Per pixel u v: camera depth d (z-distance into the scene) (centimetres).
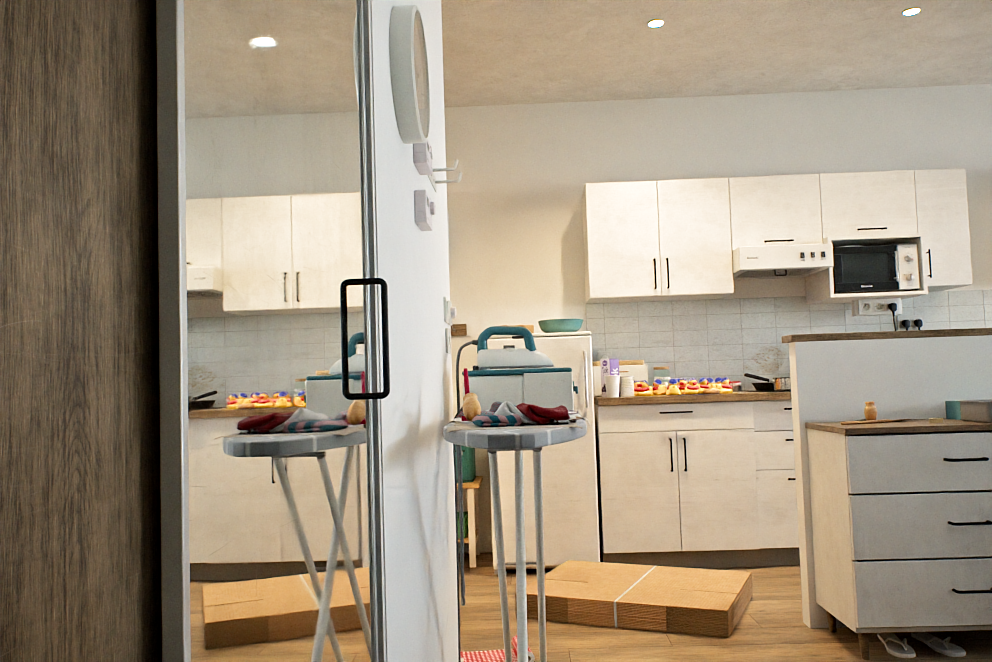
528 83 461.4
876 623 277.8
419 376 200.9
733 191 455.0
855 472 280.8
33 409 51.4
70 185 56.5
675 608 318.1
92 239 59.2
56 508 53.5
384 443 150.0
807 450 322.0
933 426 280.1
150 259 68.2
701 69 448.8
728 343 482.5
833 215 452.4
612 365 435.3
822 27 399.3
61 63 55.9
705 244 453.9
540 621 223.5
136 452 64.6
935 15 389.9
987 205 482.6
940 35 413.5
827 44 420.2
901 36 413.2
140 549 64.7
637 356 483.9
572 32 395.7
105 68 61.9
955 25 402.0
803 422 322.7
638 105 492.9
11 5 50.6
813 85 479.5
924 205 451.1
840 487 288.8
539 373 253.1
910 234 443.5
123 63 64.7
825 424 305.9
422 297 211.9
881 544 279.1
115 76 63.3
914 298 480.4
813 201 453.2
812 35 408.4
